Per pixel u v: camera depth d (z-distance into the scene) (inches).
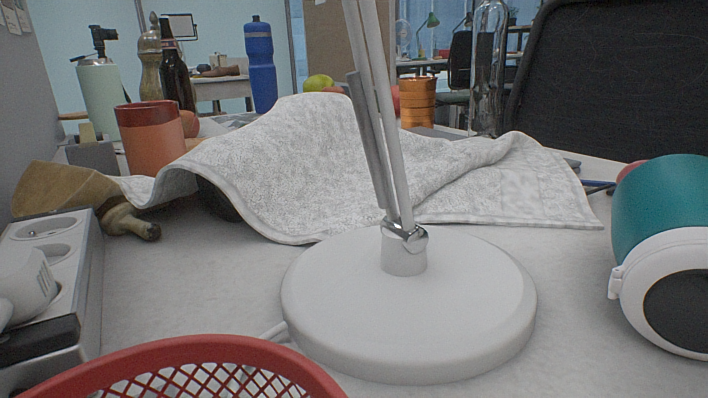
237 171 14.50
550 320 9.88
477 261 11.15
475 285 10.05
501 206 15.84
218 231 15.76
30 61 30.54
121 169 25.29
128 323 10.57
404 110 31.33
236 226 16.13
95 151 22.51
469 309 9.21
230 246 14.49
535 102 34.28
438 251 11.69
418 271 10.48
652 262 8.05
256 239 14.93
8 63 24.11
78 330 7.93
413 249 10.16
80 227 12.31
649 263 8.09
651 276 8.07
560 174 17.67
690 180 9.60
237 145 15.11
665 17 26.57
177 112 22.39
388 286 10.10
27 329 7.69
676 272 7.77
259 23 41.22
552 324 9.74
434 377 8.12
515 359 8.73
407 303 9.46
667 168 10.54
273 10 159.68
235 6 152.73
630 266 8.48
